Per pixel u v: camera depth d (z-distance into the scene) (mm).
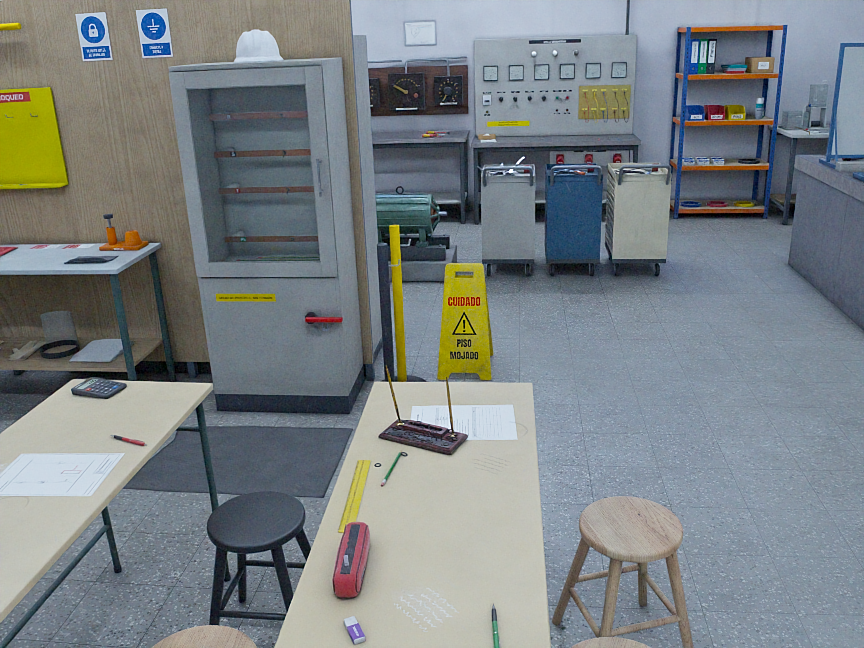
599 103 7567
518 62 7520
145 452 2082
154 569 2789
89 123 3942
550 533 2916
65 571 2461
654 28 7457
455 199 7807
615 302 5360
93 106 3908
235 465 3463
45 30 3798
